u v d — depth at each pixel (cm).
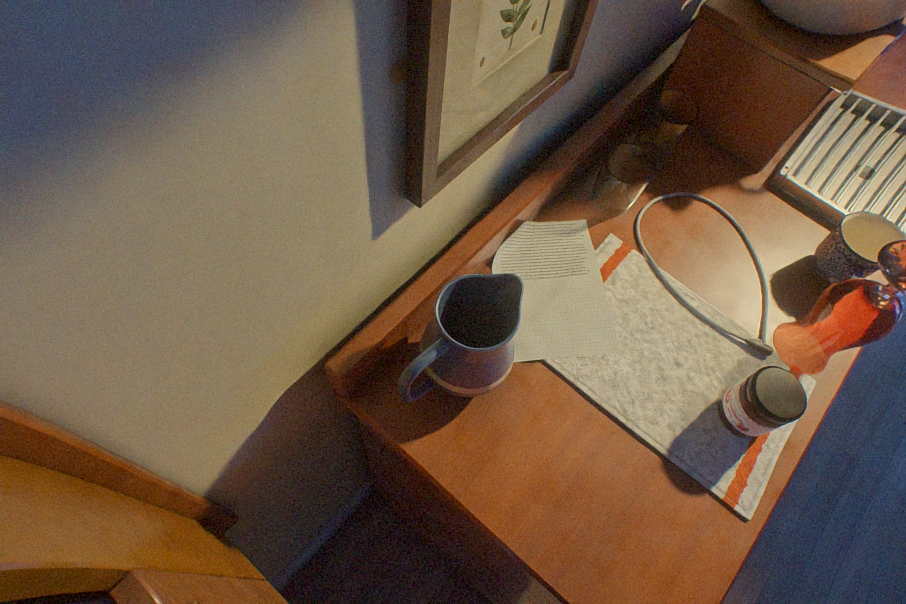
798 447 66.5
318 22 31.1
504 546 59.3
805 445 66.7
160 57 25.1
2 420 29.7
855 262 71.1
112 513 37.9
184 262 35.3
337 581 135.3
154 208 30.6
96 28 22.3
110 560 30.9
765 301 74.9
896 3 68.6
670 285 74.2
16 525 26.0
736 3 74.4
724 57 77.5
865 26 70.7
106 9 22.2
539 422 65.4
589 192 81.4
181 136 28.9
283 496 88.4
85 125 24.4
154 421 44.5
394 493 112.9
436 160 49.1
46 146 23.7
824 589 143.1
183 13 24.6
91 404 36.9
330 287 53.6
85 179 26.1
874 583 145.0
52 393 33.4
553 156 74.6
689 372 69.3
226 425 55.4
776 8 72.2
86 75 23.1
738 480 63.7
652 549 60.1
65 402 34.8
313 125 36.6
